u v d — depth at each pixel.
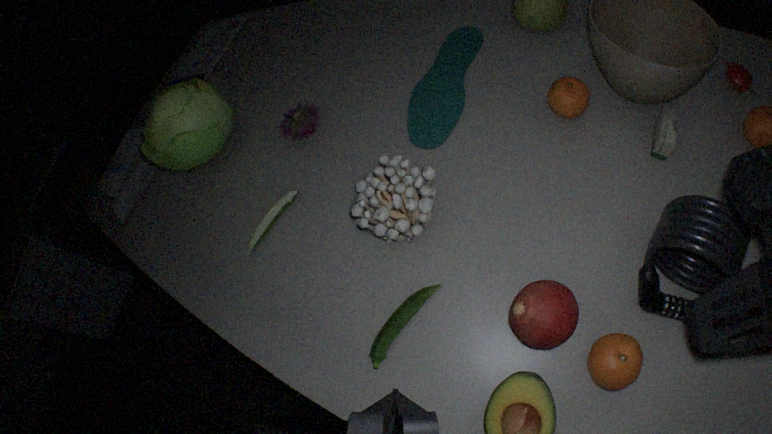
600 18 0.379
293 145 0.591
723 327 0.171
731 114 0.330
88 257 1.479
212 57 0.857
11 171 3.602
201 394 1.320
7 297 1.084
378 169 0.407
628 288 0.324
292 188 0.552
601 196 0.373
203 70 0.844
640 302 0.299
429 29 0.591
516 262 0.385
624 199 0.360
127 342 1.621
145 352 1.538
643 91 0.333
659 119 0.349
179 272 0.582
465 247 0.414
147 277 1.741
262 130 0.642
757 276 0.160
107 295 1.599
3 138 3.371
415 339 0.393
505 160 0.438
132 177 0.775
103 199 0.834
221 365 1.339
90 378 1.653
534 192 0.408
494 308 0.375
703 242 0.227
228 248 0.556
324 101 0.608
